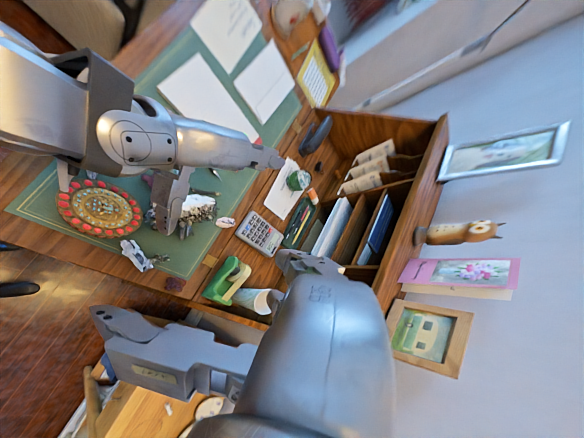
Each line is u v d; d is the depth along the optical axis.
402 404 0.470
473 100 0.793
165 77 0.353
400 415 0.463
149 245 0.380
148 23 0.634
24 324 0.818
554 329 0.393
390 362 0.052
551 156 0.454
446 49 0.870
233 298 0.500
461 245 0.563
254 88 0.465
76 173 0.158
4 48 0.076
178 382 0.069
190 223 0.383
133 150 0.130
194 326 1.123
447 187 0.674
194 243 0.437
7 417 0.831
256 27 0.448
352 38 1.188
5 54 0.077
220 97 0.415
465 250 0.551
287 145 0.568
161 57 0.344
